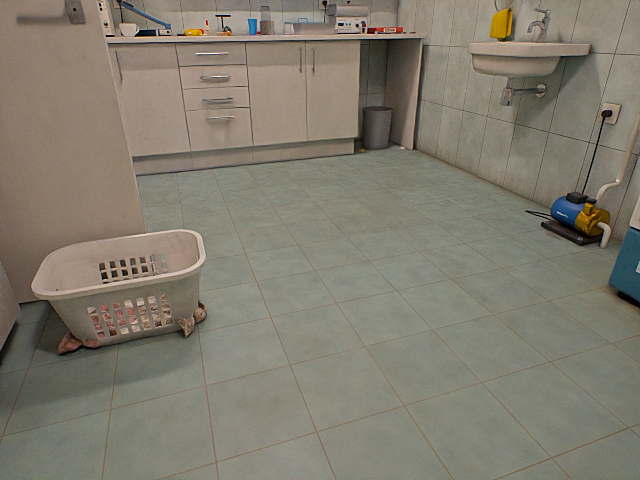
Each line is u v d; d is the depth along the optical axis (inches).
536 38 88.49
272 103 116.90
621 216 77.06
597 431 41.03
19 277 59.15
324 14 130.21
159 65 103.95
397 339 53.49
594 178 80.94
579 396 44.95
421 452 39.15
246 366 49.40
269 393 45.68
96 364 49.90
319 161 126.82
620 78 73.44
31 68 49.17
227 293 63.22
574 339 53.20
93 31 49.38
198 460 38.60
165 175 115.68
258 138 119.83
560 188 88.57
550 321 56.51
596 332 54.39
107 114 53.55
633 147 72.12
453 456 38.75
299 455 38.97
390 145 143.73
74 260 56.51
